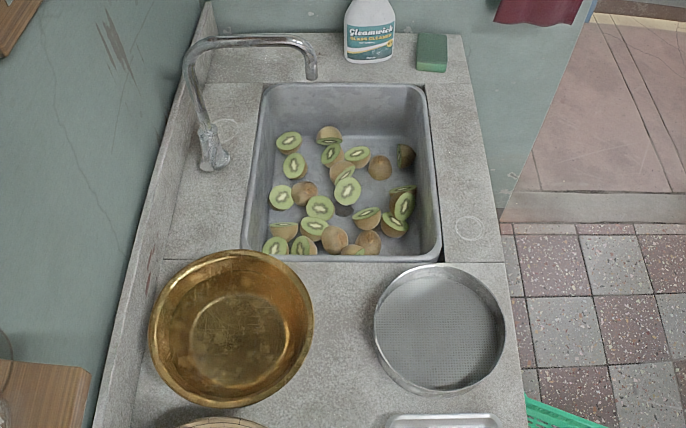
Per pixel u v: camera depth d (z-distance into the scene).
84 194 0.626
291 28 1.155
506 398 0.690
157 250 0.794
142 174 0.816
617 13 2.580
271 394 0.631
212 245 0.834
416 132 1.084
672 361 1.540
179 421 0.678
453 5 1.092
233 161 0.932
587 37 2.465
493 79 1.273
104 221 0.683
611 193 1.923
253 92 1.032
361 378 0.711
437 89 1.031
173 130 0.862
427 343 0.730
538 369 1.547
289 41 0.698
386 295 0.762
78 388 0.297
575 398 1.490
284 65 1.076
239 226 0.854
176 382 0.645
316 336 0.747
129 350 0.680
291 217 1.049
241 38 0.697
